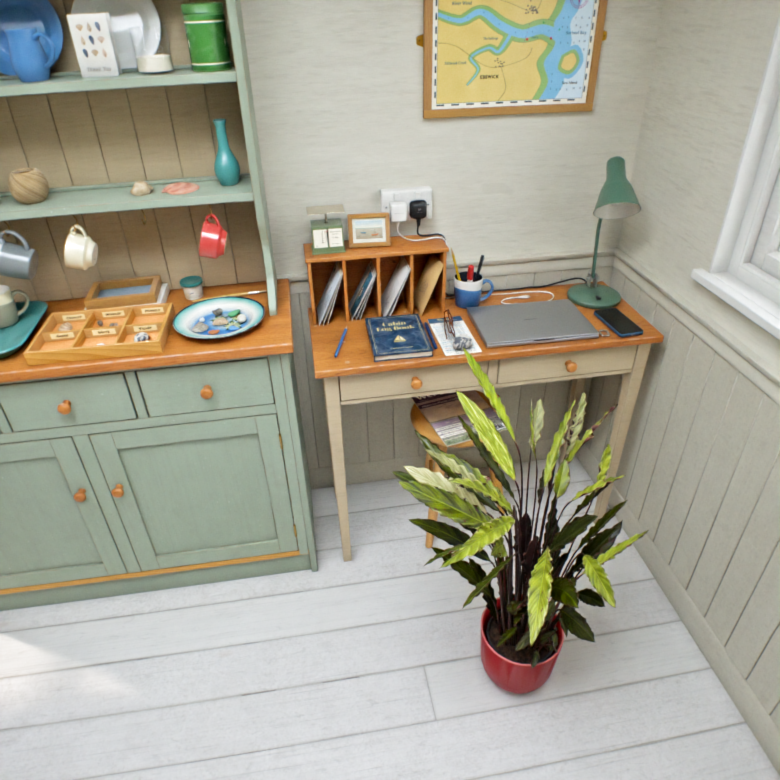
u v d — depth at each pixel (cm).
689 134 151.0
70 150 147.9
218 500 172.2
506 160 171.1
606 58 159.9
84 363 139.3
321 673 165.7
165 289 166.5
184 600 186.5
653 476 184.9
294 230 172.5
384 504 219.5
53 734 152.4
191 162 154.2
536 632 108.7
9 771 144.8
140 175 153.9
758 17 123.8
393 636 174.8
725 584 155.2
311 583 191.0
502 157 170.5
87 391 145.2
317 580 192.0
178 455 161.2
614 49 159.0
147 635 176.4
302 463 168.8
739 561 148.8
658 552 186.2
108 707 158.3
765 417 134.9
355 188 168.7
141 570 182.3
